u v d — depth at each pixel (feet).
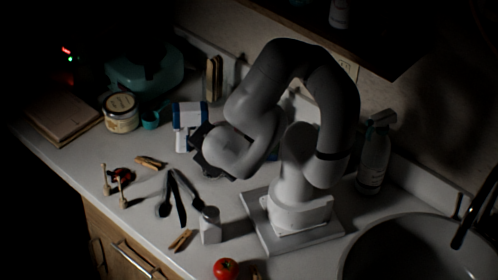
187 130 5.542
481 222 4.876
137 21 6.928
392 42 4.478
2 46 6.738
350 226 5.226
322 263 4.955
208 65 5.911
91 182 5.423
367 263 4.807
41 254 7.937
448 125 4.914
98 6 6.743
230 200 5.366
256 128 4.112
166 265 5.207
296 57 3.951
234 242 5.063
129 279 6.011
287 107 6.018
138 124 5.924
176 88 6.340
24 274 8.099
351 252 4.556
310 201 4.994
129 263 5.772
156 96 6.142
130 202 5.294
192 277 4.812
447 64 4.622
